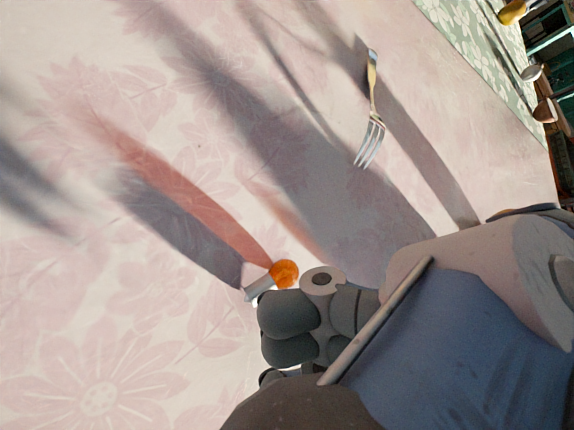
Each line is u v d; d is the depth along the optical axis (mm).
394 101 287
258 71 192
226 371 135
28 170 110
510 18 640
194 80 162
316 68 228
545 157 612
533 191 495
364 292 84
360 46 275
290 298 94
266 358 107
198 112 159
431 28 399
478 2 597
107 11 143
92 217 119
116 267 119
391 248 228
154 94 147
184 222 140
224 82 174
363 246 209
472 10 550
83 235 116
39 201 110
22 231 105
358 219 213
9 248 102
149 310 123
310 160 199
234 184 161
